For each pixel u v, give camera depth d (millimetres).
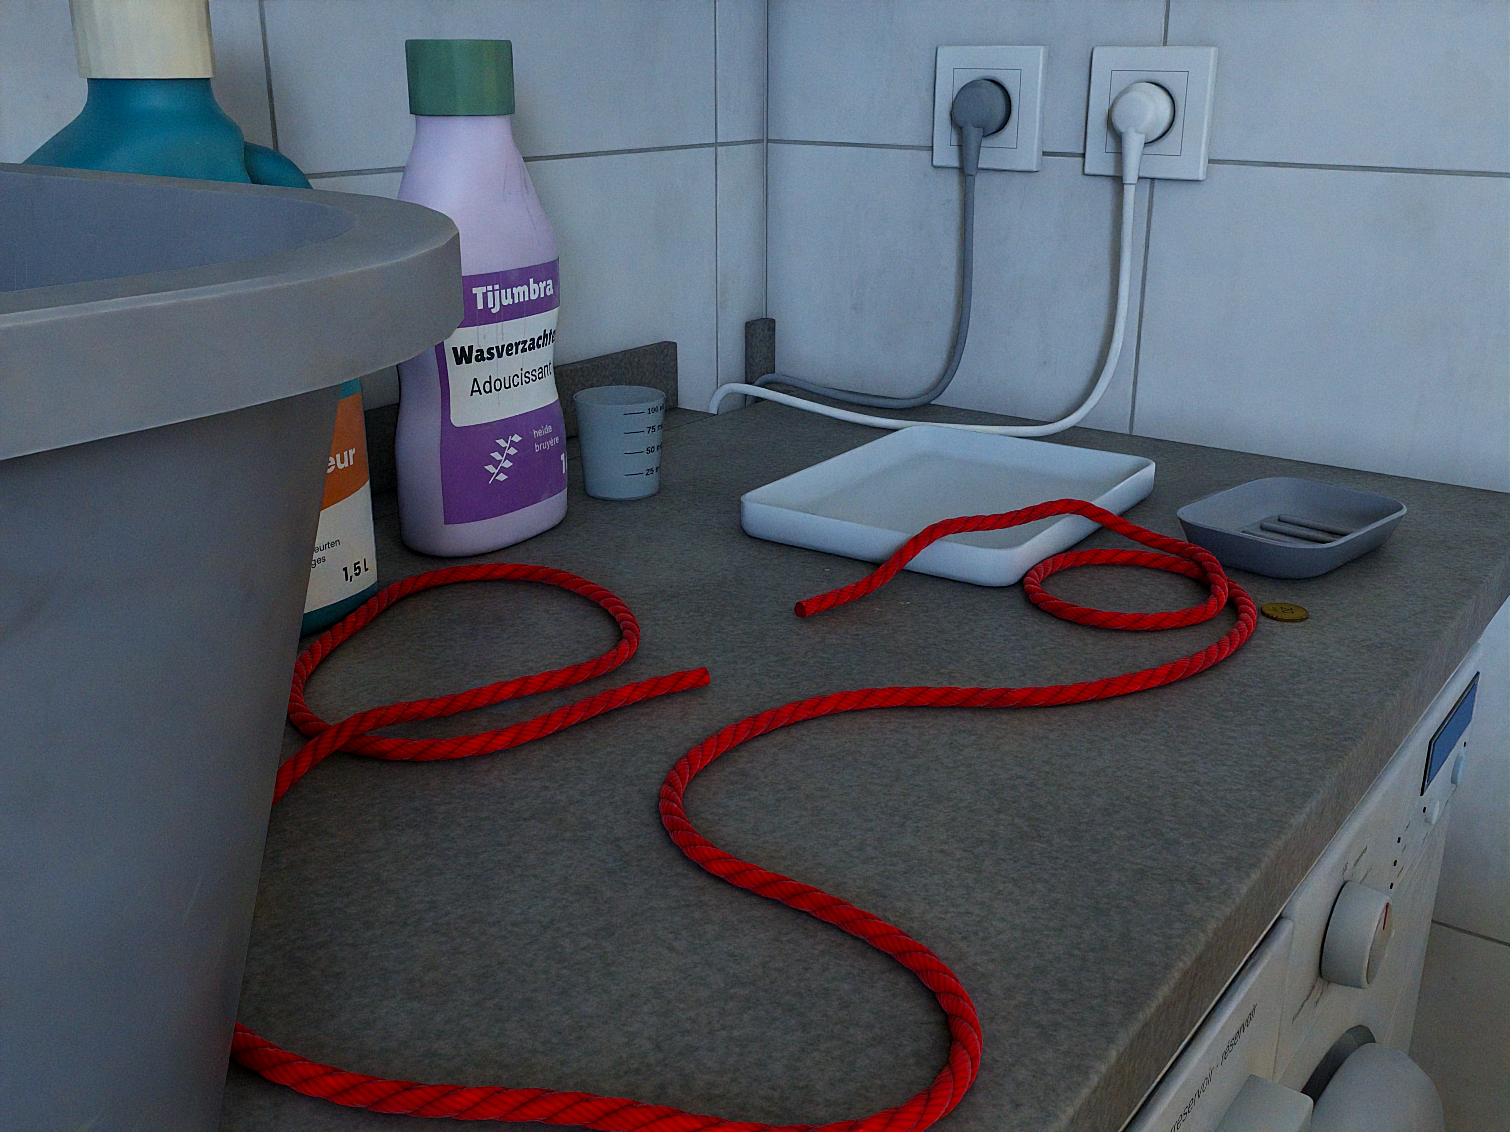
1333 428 985
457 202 751
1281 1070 671
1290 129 951
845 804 544
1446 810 945
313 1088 387
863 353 1185
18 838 225
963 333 1095
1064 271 1067
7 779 220
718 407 1207
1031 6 1030
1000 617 723
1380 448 970
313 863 503
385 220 276
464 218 752
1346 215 945
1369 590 761
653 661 670
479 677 652
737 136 1157
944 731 602
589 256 1048
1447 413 941
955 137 1080
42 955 237
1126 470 929
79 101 732
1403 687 648
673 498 911
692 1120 371
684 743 591
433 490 784
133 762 239
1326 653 681
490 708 621
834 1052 410
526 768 570
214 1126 319
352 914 474
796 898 473
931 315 1140
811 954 454
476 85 744
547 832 524
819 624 713
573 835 522
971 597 749
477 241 756
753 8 1142
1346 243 949
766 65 1170
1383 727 625
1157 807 543
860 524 791
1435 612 732
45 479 207
